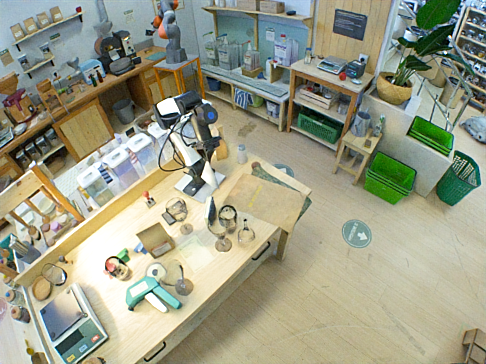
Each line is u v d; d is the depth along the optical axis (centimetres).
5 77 167.1
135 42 287.8
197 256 95.1
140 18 271.6
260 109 299.2
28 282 83.2
